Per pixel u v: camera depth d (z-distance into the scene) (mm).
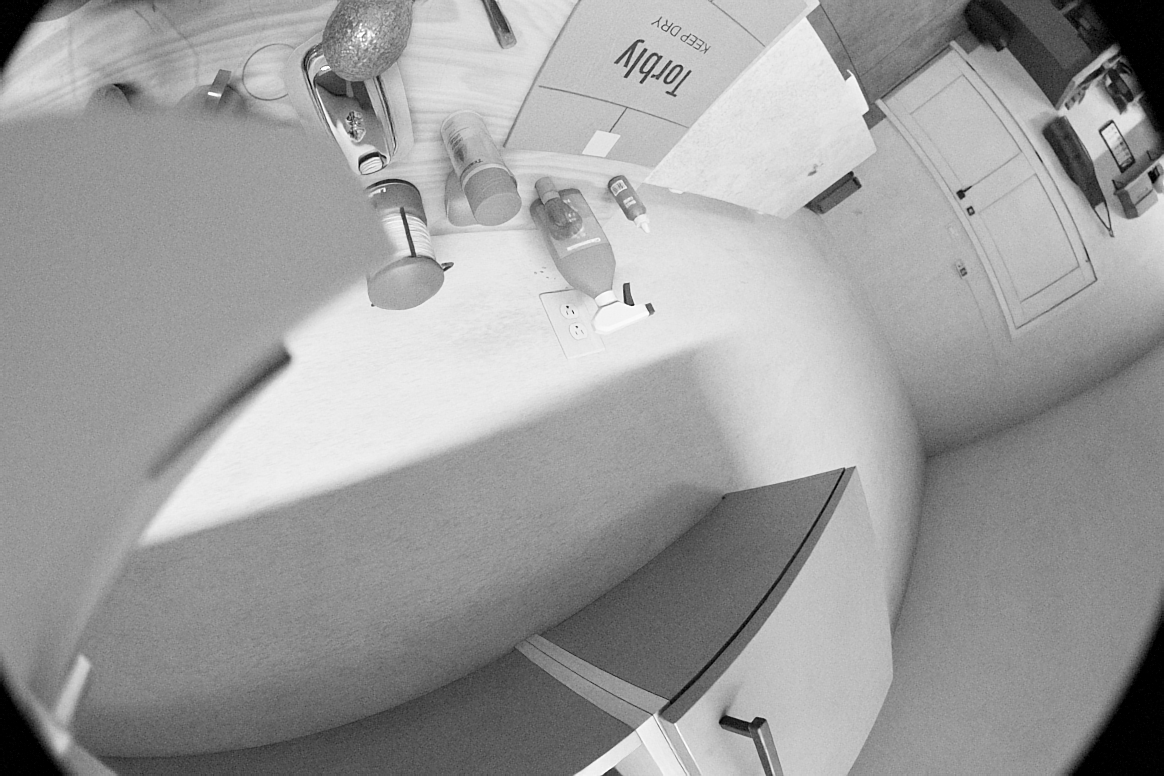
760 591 287
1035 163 717
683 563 441
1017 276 1157
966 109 1039
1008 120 767
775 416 835
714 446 680
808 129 650
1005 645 378
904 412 1827
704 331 800
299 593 290
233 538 272
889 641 361
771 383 879
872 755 450
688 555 459
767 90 497
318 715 232
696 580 377
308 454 355
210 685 174
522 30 262
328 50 154
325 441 370
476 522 426
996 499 1033
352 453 383
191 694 151
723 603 301
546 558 449
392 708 269
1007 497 959
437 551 389
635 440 590
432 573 376
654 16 272
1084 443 551
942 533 1227
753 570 333
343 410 394
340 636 293
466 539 412
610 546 499
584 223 549
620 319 532
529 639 386
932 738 332
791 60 418
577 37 284
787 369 959
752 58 356
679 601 347
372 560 349
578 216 518
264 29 135
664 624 313
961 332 1660
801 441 868
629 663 268
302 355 387
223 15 96
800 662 245
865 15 841
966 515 1168
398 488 396
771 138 663
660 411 641
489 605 391
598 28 278
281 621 265
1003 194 1065
